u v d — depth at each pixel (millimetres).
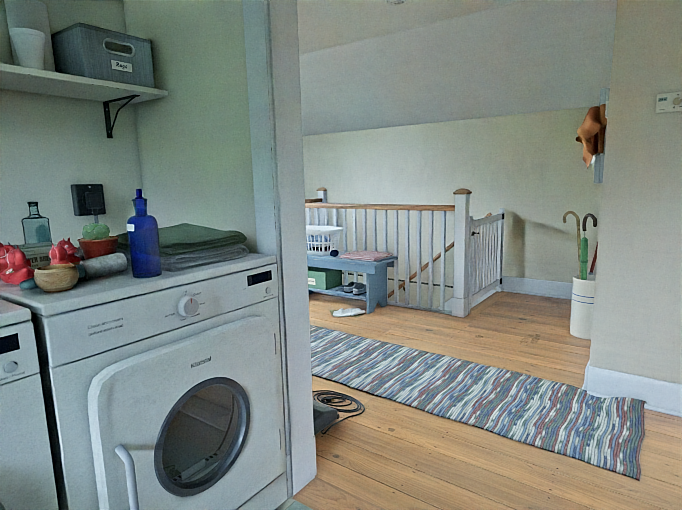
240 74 1505
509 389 2449
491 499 1637
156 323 1141
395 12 3467
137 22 1791
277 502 1588
